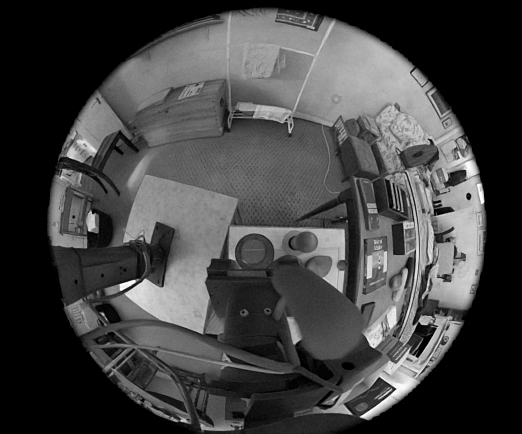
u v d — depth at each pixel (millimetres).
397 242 364
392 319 318
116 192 816
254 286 123
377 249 356
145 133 766
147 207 322
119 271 122
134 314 747
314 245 230
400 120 565
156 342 740
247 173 1094
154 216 323
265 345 67
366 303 341
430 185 891
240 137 1133
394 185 336
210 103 696
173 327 72
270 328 82
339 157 1270
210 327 888
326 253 341
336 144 1239
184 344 808
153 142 934
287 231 334
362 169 890
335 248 346
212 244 341
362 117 951
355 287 355
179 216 336
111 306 642
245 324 84
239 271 134
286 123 1235
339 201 517
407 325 311
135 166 940
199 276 325
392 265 379
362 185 364
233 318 93
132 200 906
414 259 382
